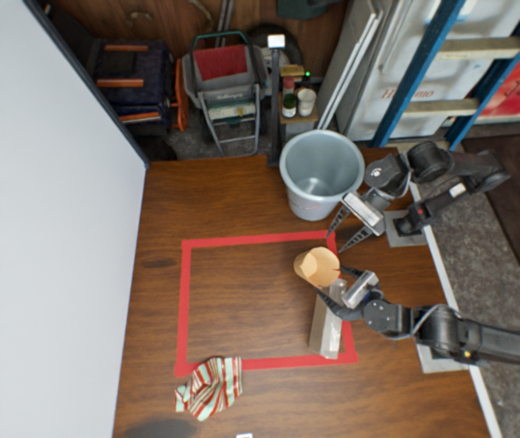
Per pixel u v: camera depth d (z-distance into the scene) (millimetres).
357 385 857
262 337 913
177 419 821
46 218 619
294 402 839
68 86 724
